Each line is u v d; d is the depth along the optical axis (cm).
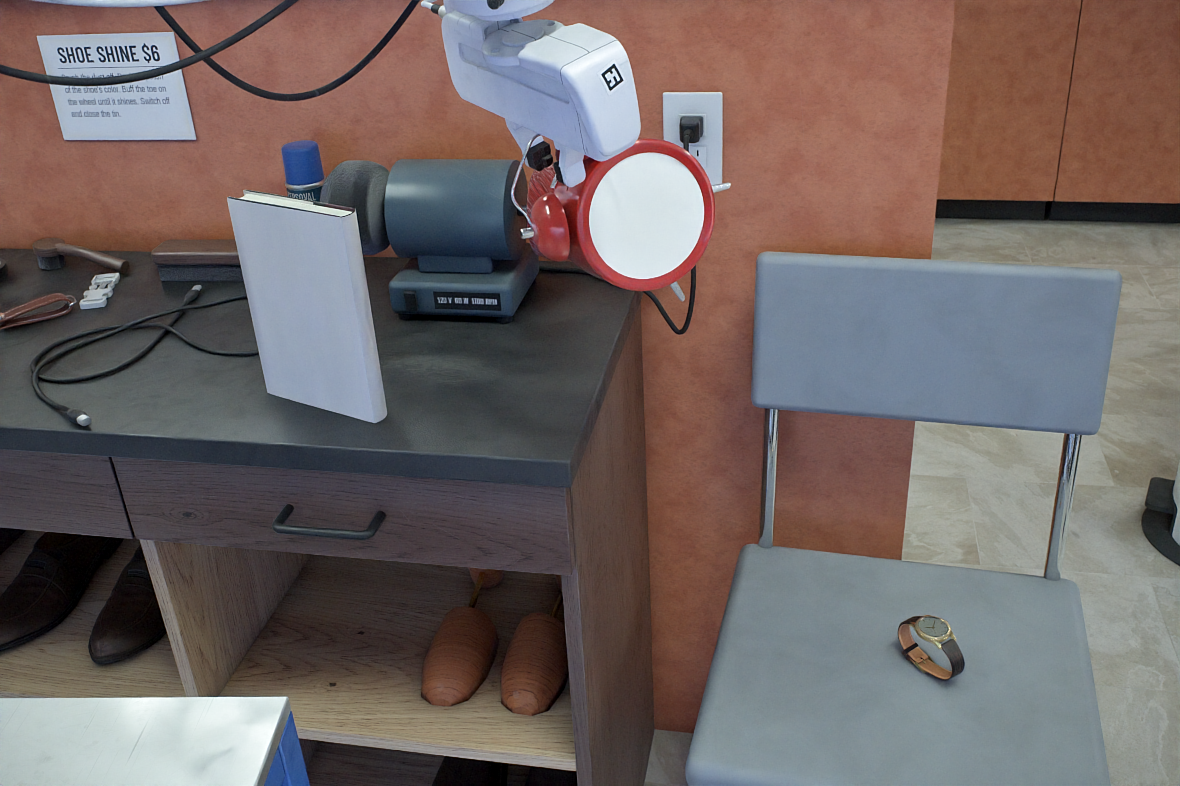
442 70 139.3
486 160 130.3
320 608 155.1
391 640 148.5
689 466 159.6
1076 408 131.1
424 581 159.2
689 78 133.8
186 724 94.8
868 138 133.0
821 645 133.4
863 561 147.0
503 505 111.0
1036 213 374.0
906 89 129.4
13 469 121.9
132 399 120.2
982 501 236.2
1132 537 222.5
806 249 141.0
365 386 111.0
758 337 138.8
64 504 122.9
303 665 145.2
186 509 119.6
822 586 143.0
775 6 128.0
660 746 181.8
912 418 137.1
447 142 143.6
